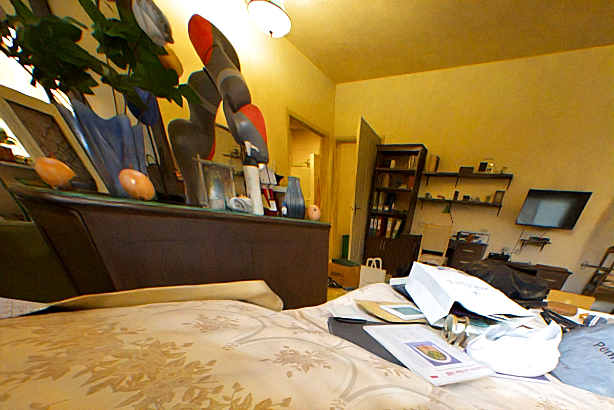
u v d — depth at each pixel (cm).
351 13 257.6
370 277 290.3
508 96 306.4
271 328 29.9
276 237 110.1
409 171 379.9
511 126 316.6
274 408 17.6
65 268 85.0
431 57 306.4
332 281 311.3
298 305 140.3
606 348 61.2
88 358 19.1
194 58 241.9
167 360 20.2
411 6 240.5
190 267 84.0
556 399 53.2
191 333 24.9
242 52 273.5
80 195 57.8
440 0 230.5
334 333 58.7
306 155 636.6
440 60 309.6
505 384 56.3
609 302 343.9
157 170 194.6
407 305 93.6
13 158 274.3
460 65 313.9
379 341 59.0
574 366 61.3
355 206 381.3
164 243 75.3
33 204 70.0
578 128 289.7
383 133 391.2
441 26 259.0
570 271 350.3
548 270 330.6
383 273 279.7
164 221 73.2
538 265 336.8
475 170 354.0
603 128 280.6
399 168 376.6
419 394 24.8
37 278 130.9
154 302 37.8
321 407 19.1
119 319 26.9
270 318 35.2
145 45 58.0
